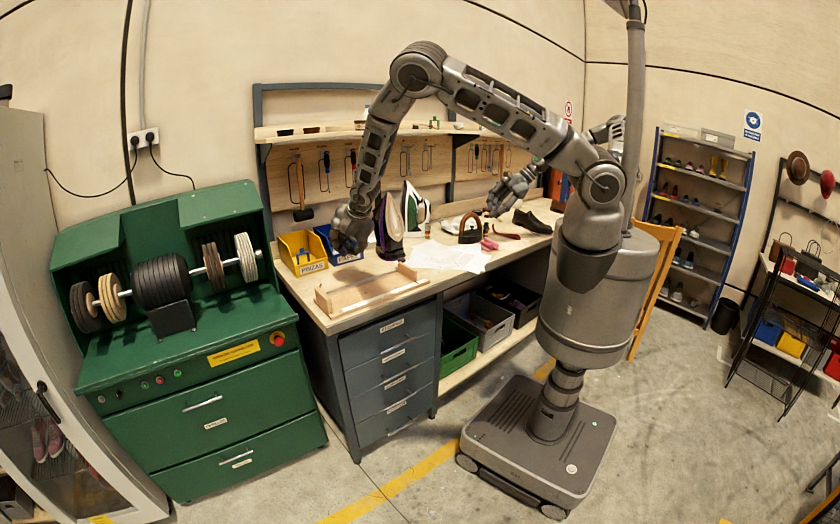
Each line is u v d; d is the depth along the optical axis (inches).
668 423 56.60
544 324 39.00
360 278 49.79
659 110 93.41
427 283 48.32
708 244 83.92
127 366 28.04
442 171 76.33
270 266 47.10
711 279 84.76
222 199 40.72
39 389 15.19
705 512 32.46
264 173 49.80
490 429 50.52
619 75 100.71
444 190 81.60
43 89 17.31
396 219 55.00
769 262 64.54
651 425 57.33
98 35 21.15
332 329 38.55
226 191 41.96
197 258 42.70
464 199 87.67
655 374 72.92
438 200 81.40
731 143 68.03
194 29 32.76
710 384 64.74
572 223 29.37
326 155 53.75
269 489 45.76
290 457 50.12
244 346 39.44
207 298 45.13
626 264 29.17
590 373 76.63
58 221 27.09
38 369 15.90
